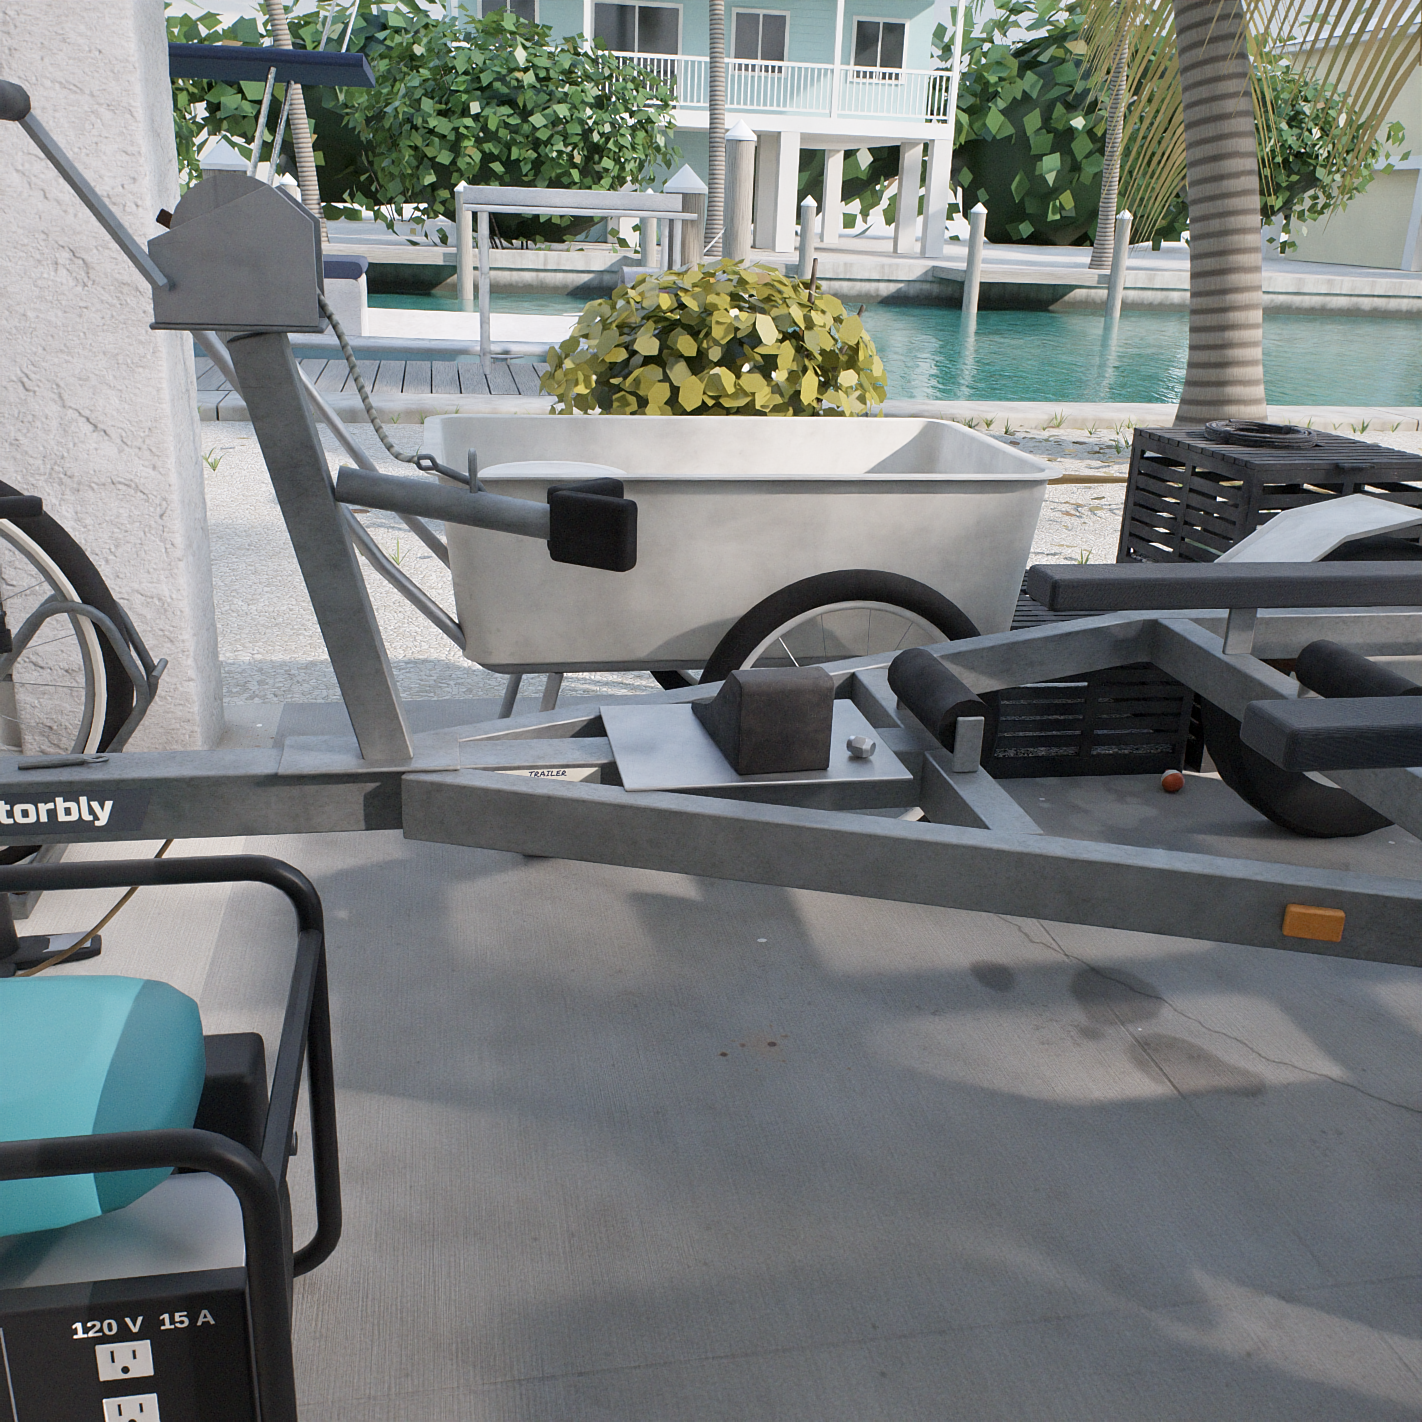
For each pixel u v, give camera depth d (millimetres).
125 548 2363
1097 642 2047
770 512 2128
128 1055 1038
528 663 2165
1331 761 1313
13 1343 923
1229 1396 1292
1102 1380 1304
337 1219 1364
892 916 2140
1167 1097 1727
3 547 2325
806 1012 1877
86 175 2165
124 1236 1077
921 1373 1303
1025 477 2158
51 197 2165
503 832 1416
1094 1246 1473
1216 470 2638
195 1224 1090
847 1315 1368
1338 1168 1610
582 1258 1427
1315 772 2414
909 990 1940
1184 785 2680
